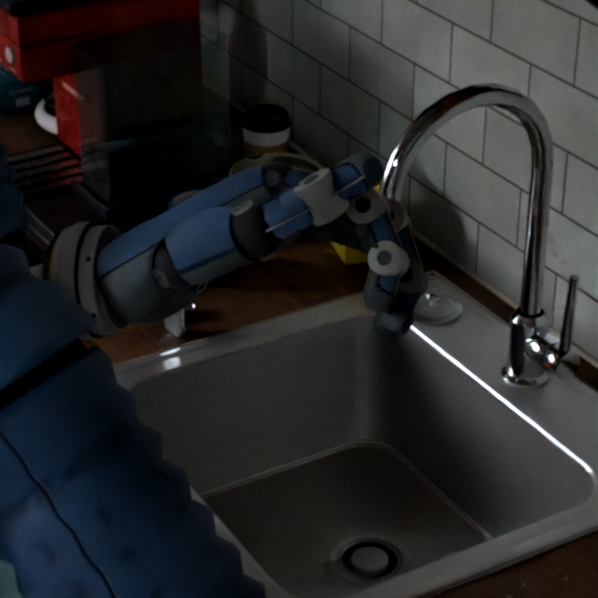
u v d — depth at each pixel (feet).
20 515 2.072
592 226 5.769
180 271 3.833
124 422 2.123
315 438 6.374
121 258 3.907
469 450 5.973
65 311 2.114
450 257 6.627
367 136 6.994
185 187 6.894
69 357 2.114
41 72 6.665
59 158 7.229
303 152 7.521
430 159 6.596
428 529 6.006
